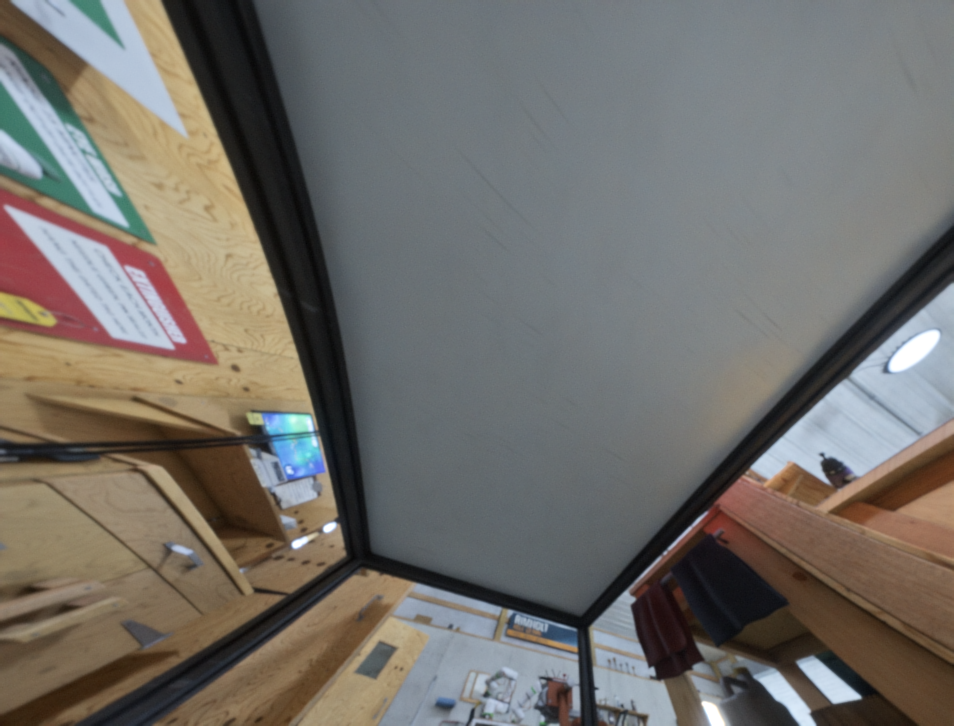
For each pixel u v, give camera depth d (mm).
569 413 476
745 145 309
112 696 1011
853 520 722
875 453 3222
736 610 532
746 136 307
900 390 2803
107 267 876
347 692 2650
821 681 4982
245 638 481
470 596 810
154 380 994
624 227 337
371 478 578
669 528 618
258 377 1227
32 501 668
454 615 4603
